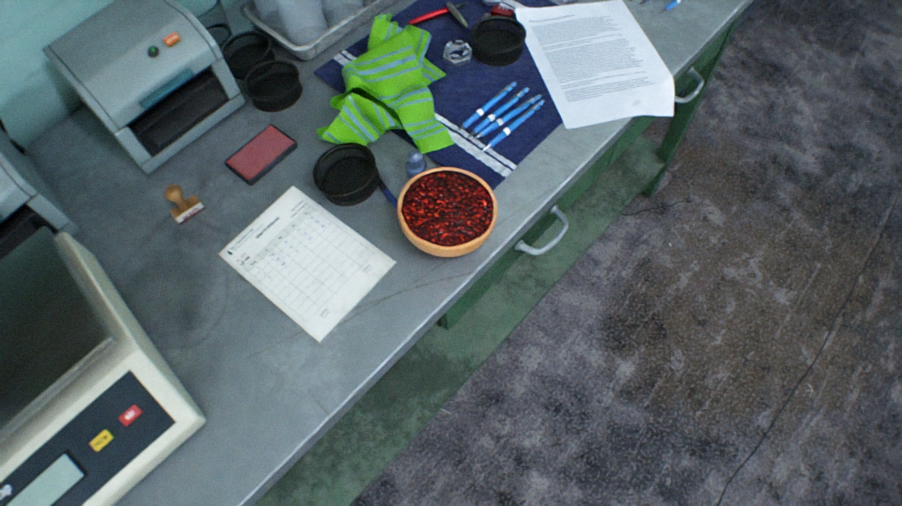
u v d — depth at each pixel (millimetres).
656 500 1288
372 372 655
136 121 761
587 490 1308
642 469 1324
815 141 1787
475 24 889
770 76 1939
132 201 795
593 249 1624
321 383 651
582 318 1522
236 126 855
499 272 902
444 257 725
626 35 912
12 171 648
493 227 695
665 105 862
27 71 801
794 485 1280
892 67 1956
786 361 1432
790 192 1691
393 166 802
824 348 1442
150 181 812
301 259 730
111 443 568
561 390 1429
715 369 1434
